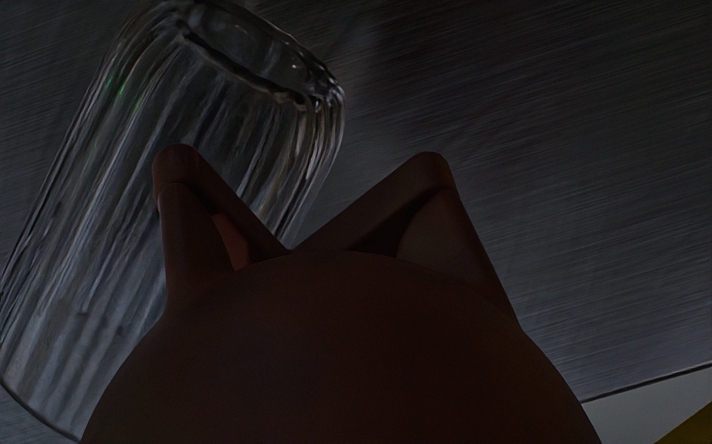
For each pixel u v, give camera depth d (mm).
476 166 401
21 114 413
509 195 402
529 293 409
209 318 229
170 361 225
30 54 407
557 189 400
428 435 204
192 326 230
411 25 392
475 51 392
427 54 394
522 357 228
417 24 392
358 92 399
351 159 405
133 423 219
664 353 409
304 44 397
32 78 409
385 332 219
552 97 393
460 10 389
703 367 410
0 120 414
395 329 220
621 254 403
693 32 383
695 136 391
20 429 442
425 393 210
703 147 391
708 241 399
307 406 207
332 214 410
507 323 239
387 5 391
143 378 227
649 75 388
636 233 400
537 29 388
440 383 212
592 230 402
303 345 216
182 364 222
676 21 383
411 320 222
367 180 406
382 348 215
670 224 399
